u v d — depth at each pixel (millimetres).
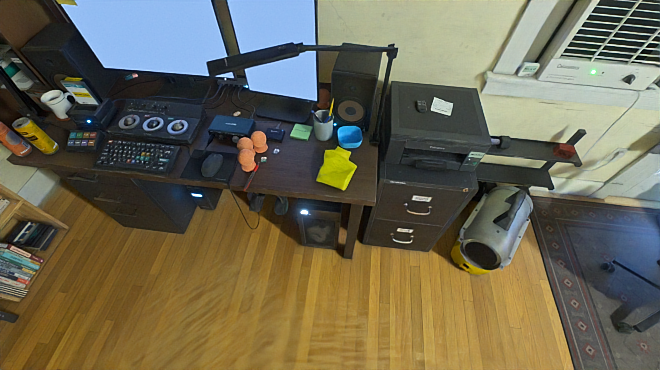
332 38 1295
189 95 1341
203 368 1362
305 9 930
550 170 1813
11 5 1107
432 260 1680
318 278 1613
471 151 1093
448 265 1664
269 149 1176
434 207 1297
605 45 1219
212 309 1513
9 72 1360
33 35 1198
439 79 1394
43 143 1100
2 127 1040
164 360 1377
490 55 1265
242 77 1450
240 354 1397
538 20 1107
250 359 1386
